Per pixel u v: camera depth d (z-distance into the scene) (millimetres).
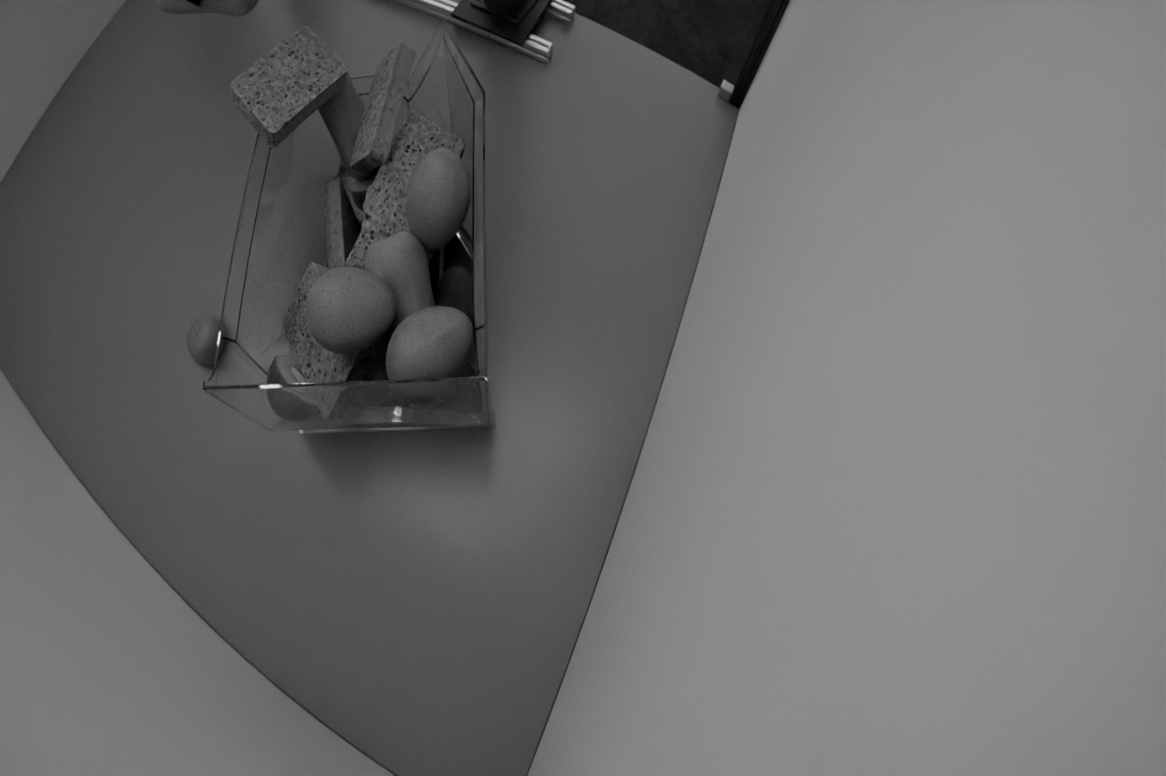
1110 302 57
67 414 466
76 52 615
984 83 112
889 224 157
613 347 572
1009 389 80
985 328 93
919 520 98
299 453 499
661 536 328
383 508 494
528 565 495
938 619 80
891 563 102
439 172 391
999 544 71
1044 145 82
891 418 123
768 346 253
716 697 163
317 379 418
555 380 553
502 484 515
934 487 96
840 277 188
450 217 406
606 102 676
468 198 416
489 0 658
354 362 400
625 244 612
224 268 548
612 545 496
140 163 579
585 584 495
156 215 558
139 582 389
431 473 510
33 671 185
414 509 498
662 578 288
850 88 237
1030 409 73
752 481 211
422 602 473
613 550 480
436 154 396
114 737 206
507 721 448
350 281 357
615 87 687
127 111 604
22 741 142
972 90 118
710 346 390
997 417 82
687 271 611
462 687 453
